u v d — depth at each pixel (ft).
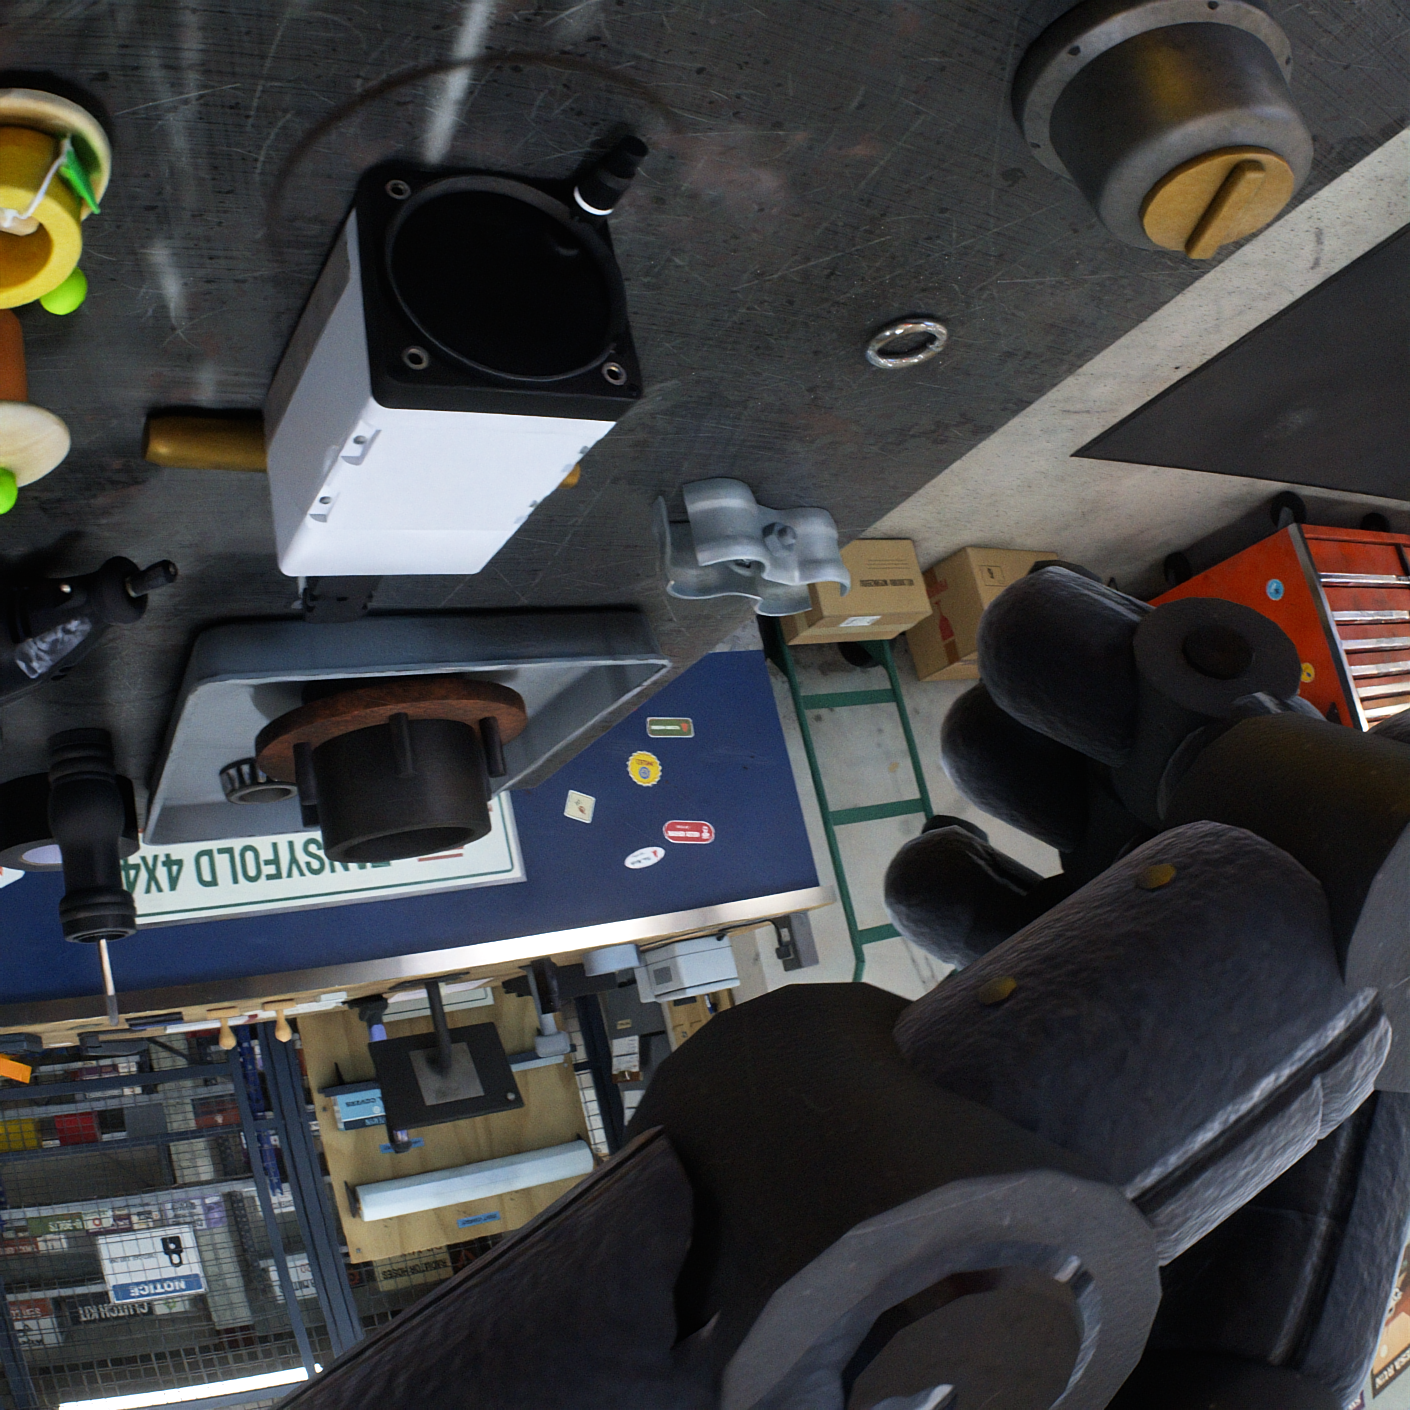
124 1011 6.109
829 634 10.659
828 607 10.189
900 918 0.454
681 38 1.004
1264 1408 0.180
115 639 2.014
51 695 2.178
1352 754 0.197
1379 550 12.318
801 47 1.047
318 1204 11.495
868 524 2.381
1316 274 7.222
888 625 10.781
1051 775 0.398
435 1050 7.459
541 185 1.179
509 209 1.151
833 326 1.607
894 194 1.326
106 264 1.080
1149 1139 0.169
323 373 1.185
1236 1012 0.173
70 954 6.089
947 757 0.424
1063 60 1.059
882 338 1.626
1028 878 0.447
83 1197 10.171
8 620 1.583
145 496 1.572
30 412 1.032
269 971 6.649
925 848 0.454
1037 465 9.798
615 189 1.134
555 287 1.151
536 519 2.009
